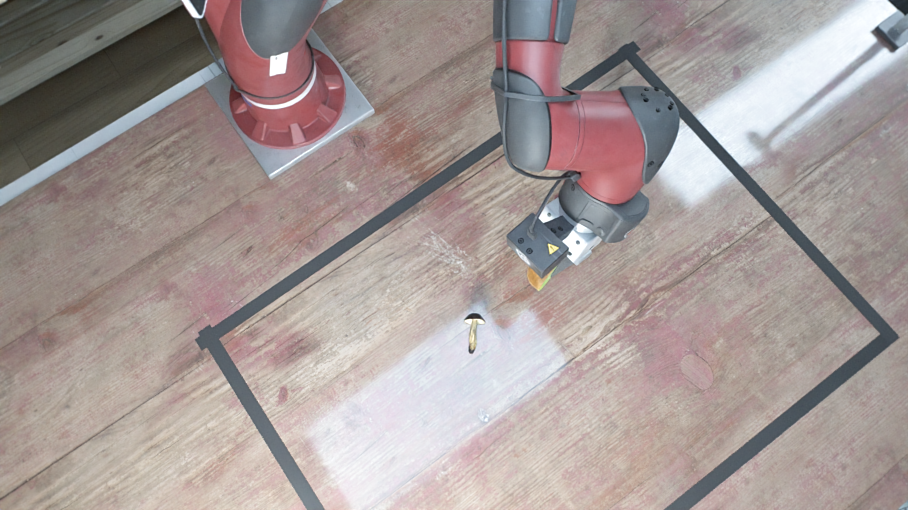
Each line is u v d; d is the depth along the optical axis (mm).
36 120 2002
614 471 941
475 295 1009
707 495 933
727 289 1016
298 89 958
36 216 1035
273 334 988
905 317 1008
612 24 1144
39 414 952
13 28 1613
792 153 1081
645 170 653
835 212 1053
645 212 715
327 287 1009
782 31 1145
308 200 1048
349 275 1015
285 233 1032
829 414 966
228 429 950
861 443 956
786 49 1135
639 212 709
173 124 1081
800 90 1113
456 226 1039
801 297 1014
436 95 1102
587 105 603
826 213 1053
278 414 956
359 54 1121
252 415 955
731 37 1140
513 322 998
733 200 1057
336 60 1102
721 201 1056
